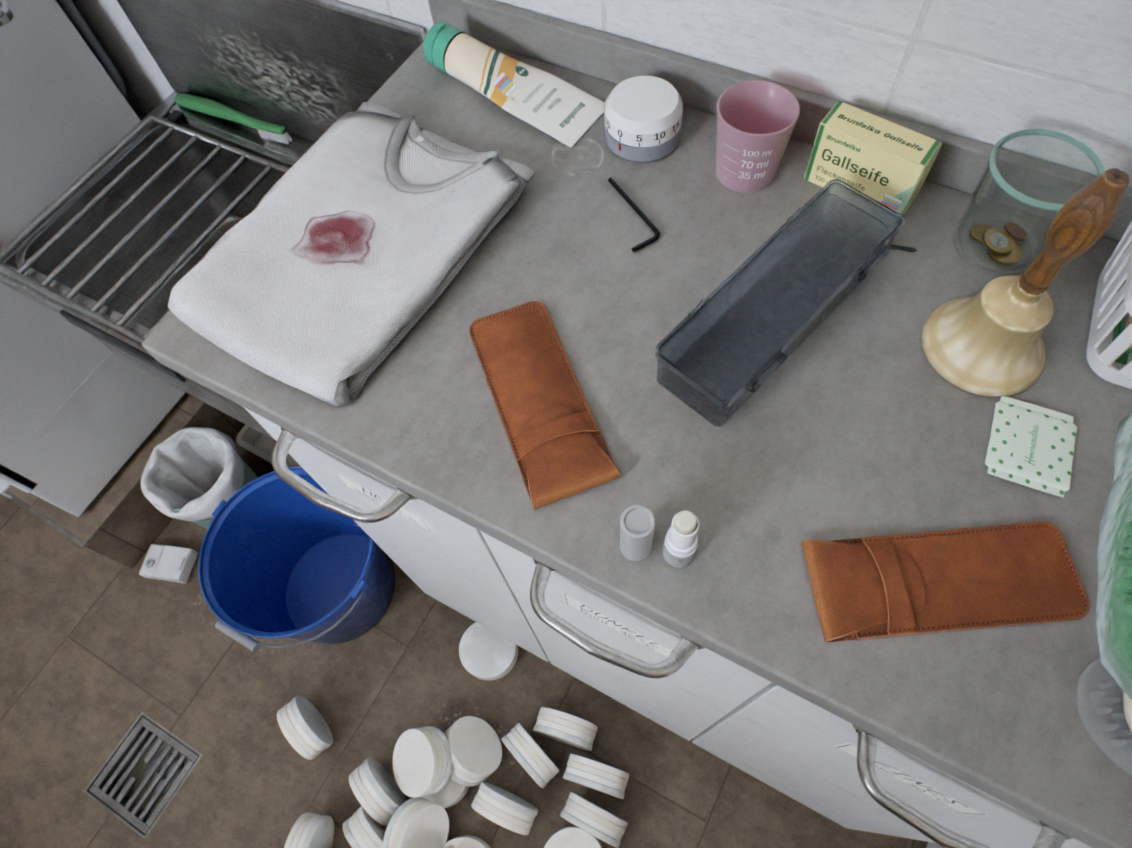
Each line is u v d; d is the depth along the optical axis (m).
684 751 1.214
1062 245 0.396
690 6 0.569
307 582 1.383
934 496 0.457
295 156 0.978
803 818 1.158
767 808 1.168
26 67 0.928
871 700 0.405
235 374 0.531
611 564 0.449
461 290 0.554
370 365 0.516
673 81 0.618
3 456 1.119
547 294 0.548
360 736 1.254
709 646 0.438
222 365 0.535
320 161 0.592
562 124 0.624
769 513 0.458
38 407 1.139
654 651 0.649
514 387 0.504
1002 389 0.481
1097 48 0.455
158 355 0.547
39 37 0.927
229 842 1.190
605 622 0.650
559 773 1.210
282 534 1.330
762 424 0.487
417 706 1.272
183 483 1.361
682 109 0.585
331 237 0.550
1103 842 0.368
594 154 0.613
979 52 0.492
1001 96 0.509
